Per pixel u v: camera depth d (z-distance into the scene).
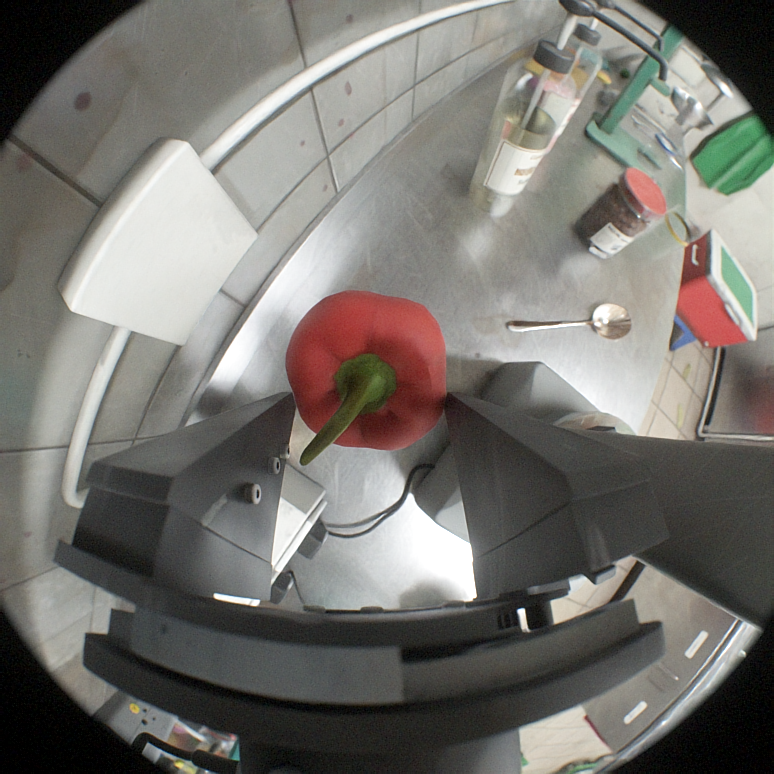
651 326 0.400
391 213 0.418
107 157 0.089
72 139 0.060
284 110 0.181
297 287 0.399
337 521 0.377
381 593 0.366
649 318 0.402
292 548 0.284
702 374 1.246
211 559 0.050
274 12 0.090
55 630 0.129
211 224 0.169
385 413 0.134
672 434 1.216
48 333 0.110
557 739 0.958
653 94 0.378
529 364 0.274
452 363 0.396
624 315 0.379
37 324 0.099
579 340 0.398
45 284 0.094
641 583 0.987
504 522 0.070
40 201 0.065
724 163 0.475
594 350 0.397
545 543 0.050
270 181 0.236
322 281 0.408
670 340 1.267
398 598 0.365
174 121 0.112
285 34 0.114
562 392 0.251
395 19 0.163
